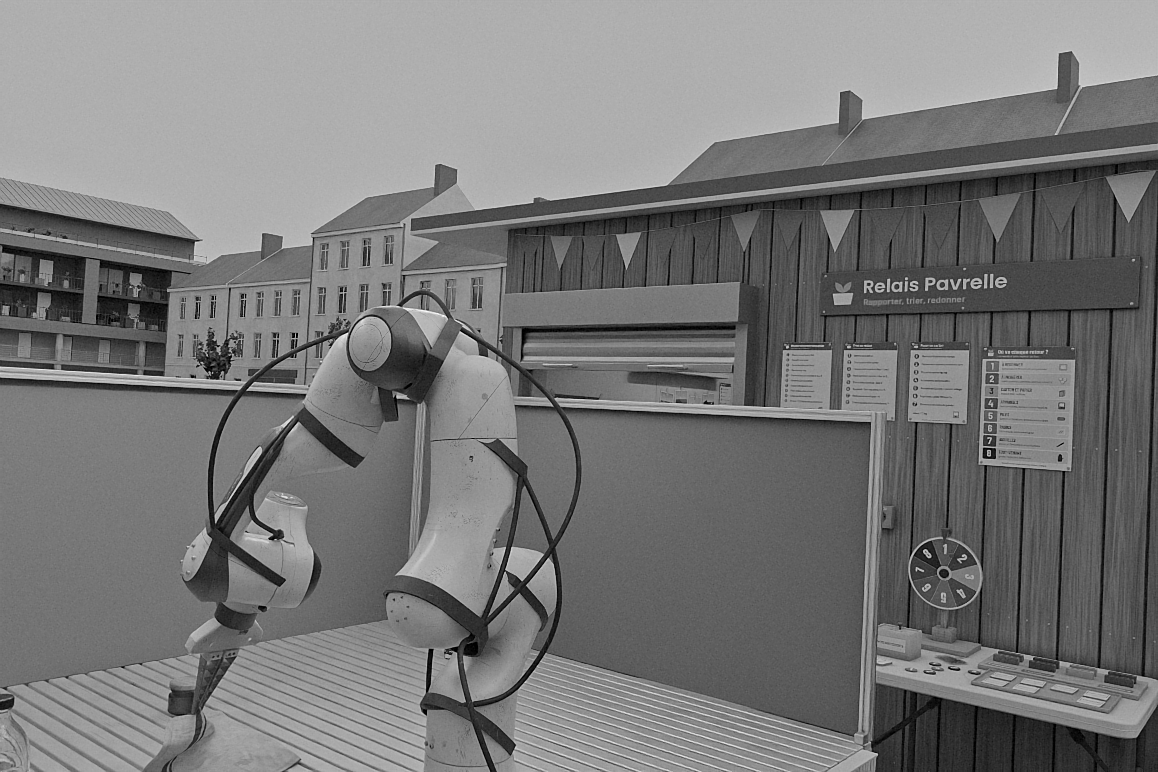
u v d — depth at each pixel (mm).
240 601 1288
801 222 3820
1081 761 3088
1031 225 3275
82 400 1890
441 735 1127
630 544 2112
